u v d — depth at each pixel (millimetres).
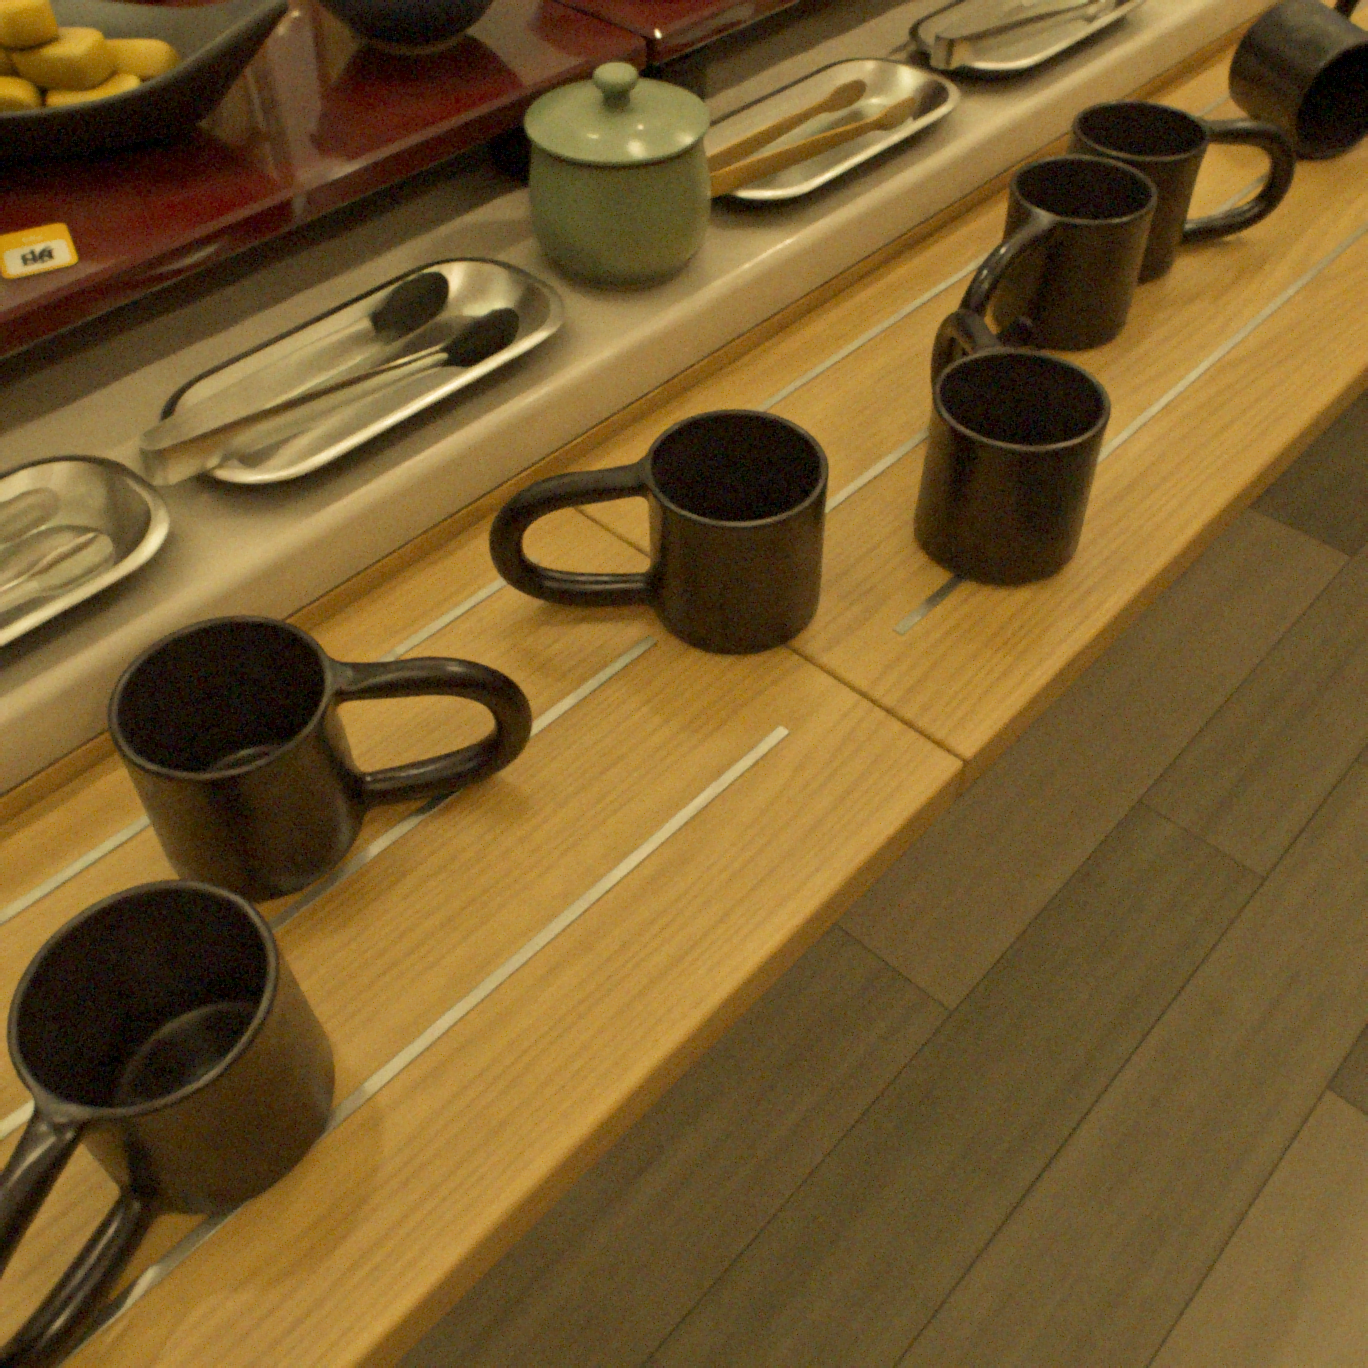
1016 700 576
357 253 736
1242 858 1416
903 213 809
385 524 611
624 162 641
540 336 645
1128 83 945
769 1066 1257
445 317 689
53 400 644
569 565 635
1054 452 566
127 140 642
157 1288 412
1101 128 802
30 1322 387
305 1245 420
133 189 634
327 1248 420
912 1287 1121
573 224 670
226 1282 413
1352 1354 1084
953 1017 1291
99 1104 438
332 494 595
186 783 448
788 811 536
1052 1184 1179
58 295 574
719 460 603
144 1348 400
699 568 558
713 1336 1095
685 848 523
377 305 672
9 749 519
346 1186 433
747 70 897
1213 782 1486
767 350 758
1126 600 618
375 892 510
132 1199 414
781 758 554
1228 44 1041
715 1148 1203
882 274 813
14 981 484
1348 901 1379
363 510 596
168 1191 409
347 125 679
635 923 500
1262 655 1618
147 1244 421
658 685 582
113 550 568
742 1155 1198
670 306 699
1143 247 727
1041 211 704
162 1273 414
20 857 522
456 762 531
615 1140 469
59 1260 417
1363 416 1945
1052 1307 1109
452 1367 1080
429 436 623
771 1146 1204
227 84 644
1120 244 707
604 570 633
